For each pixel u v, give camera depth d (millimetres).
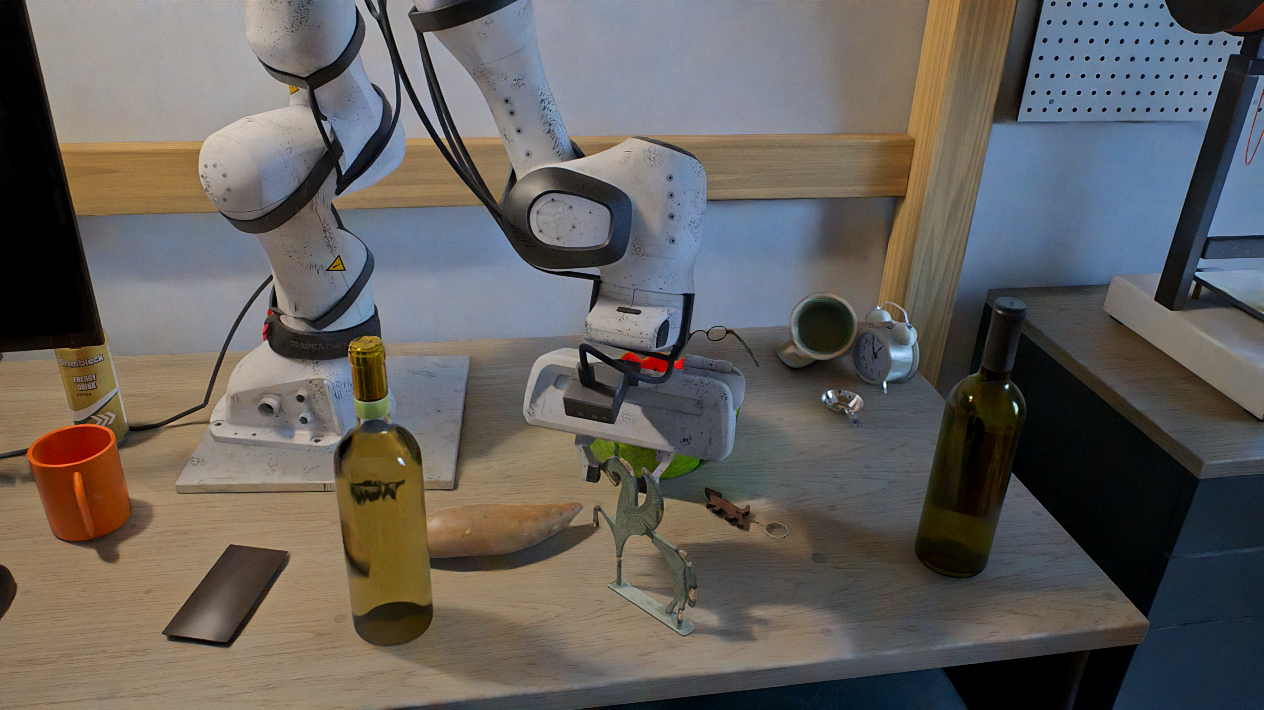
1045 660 1016
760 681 888
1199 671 1326
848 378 1379
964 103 1346
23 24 878
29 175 938
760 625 927
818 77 1389
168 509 1054
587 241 827
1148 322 1405
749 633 917
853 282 1558
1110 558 1317
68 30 1193
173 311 1384
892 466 1181
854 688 1189
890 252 1519
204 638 875
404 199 1323
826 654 896
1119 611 961
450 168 1315
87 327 1020
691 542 1037
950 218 1428
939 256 1455
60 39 1196
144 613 911
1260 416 1214
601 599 952
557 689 849
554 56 1311
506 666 869
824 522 1076
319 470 1106
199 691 830
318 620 912
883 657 903
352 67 1008
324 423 1151
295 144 990
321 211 1034
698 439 875
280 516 1051
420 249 1406
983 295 1614
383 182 1307
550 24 1291
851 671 904
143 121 1258
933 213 1419
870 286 1567
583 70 1327
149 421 1212
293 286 1083
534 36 891
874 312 1341
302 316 1101
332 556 995
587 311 1499
